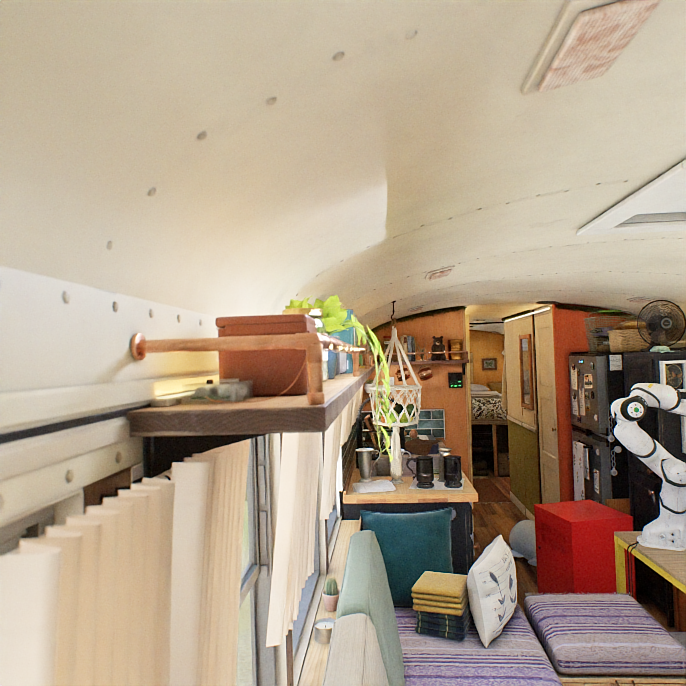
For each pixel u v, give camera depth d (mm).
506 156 887
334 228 953
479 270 2336
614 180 1187
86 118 351
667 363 3108
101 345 460
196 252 634
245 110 458
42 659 264
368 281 1751
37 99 311
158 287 571
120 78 343
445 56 517
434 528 2499
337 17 400
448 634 2146
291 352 642
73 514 419
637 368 3340
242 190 599
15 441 349
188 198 531
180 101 400
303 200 739
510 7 468
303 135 558
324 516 1767
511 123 747
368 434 4290
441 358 4154
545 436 4624
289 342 507
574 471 3961
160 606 410
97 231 438
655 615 3250
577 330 4208
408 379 4290
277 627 1006
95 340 450
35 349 373
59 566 268
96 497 440
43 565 265
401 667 1757
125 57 331
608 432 3620
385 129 633
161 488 411
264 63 413
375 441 3929
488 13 466
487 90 622
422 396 4279
